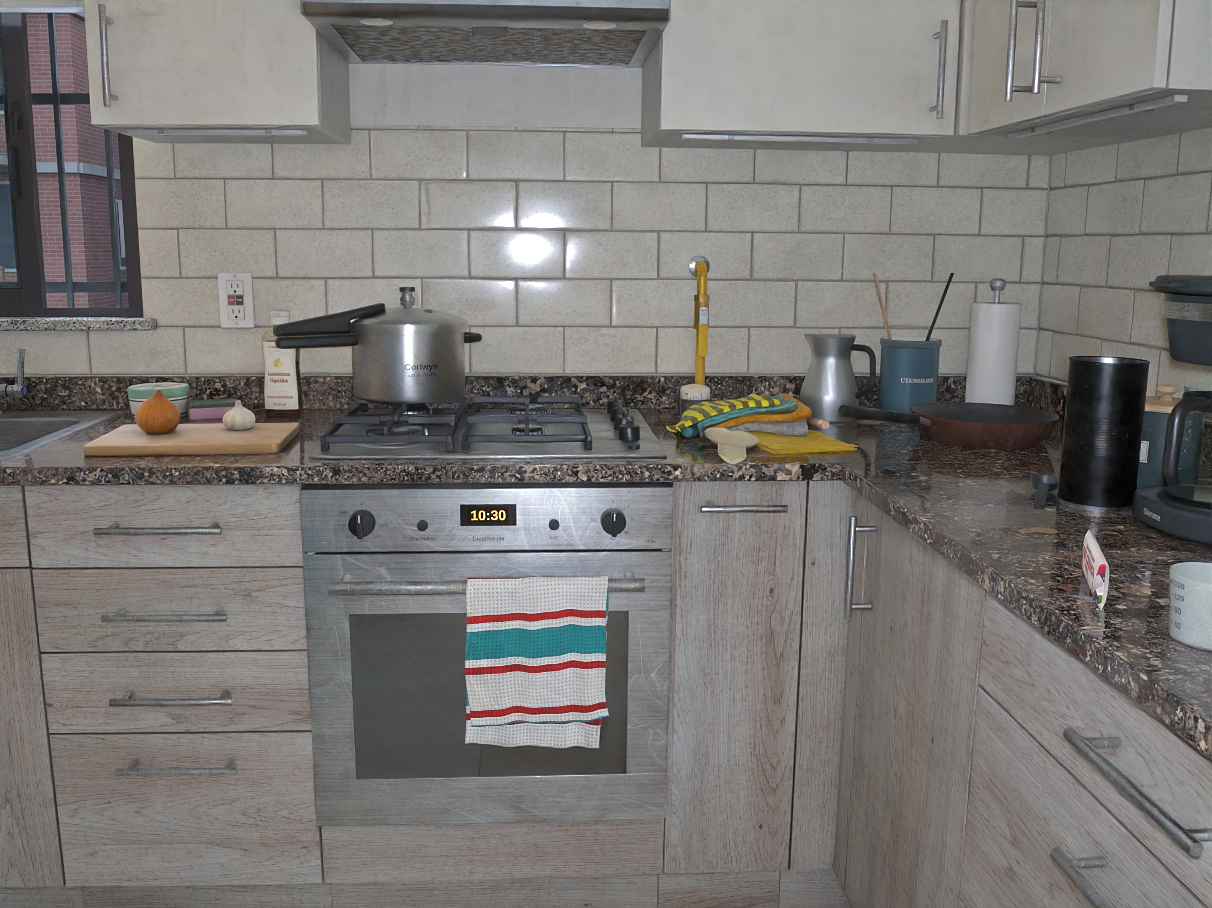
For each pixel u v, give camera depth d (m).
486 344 2.269
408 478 1.673
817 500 1.765
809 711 1.834
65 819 1.784
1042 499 1.442
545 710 1.688
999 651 1.217
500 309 2.258
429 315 1.996
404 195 2.202
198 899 1.897
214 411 2.099
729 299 2.285
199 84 1.817
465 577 1.707
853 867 1.772
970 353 2.205
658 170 2.226
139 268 2.222
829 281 2.293
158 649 1.739
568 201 2.226
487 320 2.261
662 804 1.803
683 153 2.222
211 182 2.172
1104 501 1.395
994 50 1.780
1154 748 0.907
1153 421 1.451
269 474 1.658
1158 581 1.100
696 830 1.862
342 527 1.679
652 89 1.989
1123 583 1.093
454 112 2.177
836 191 2.257
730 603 1.788
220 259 2.201
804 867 1.890
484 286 2.248
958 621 1.336
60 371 2.222
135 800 1.785
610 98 2.192
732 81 1.873
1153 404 1.449
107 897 1.885
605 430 1.969
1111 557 1.188
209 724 1.769
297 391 2.129
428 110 2.173
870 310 2.310
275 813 1.806
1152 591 1.067
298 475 1.661
